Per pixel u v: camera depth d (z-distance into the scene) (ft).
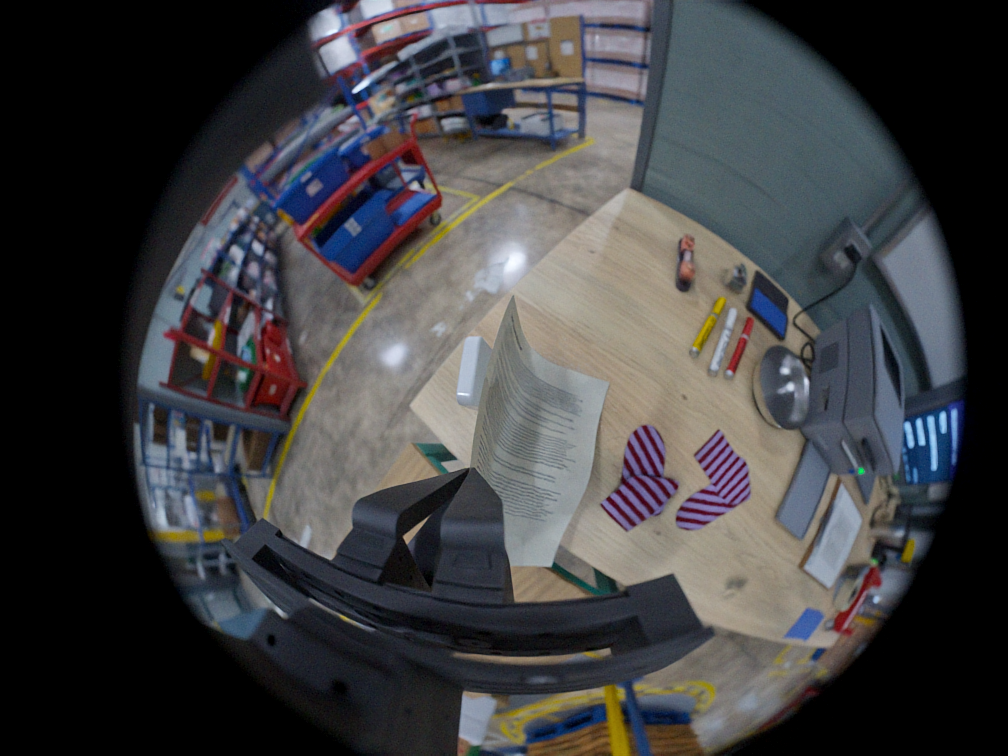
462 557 0.174
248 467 3.194
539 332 1.190
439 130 8.275
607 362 1.115
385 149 3.154
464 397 0.642
